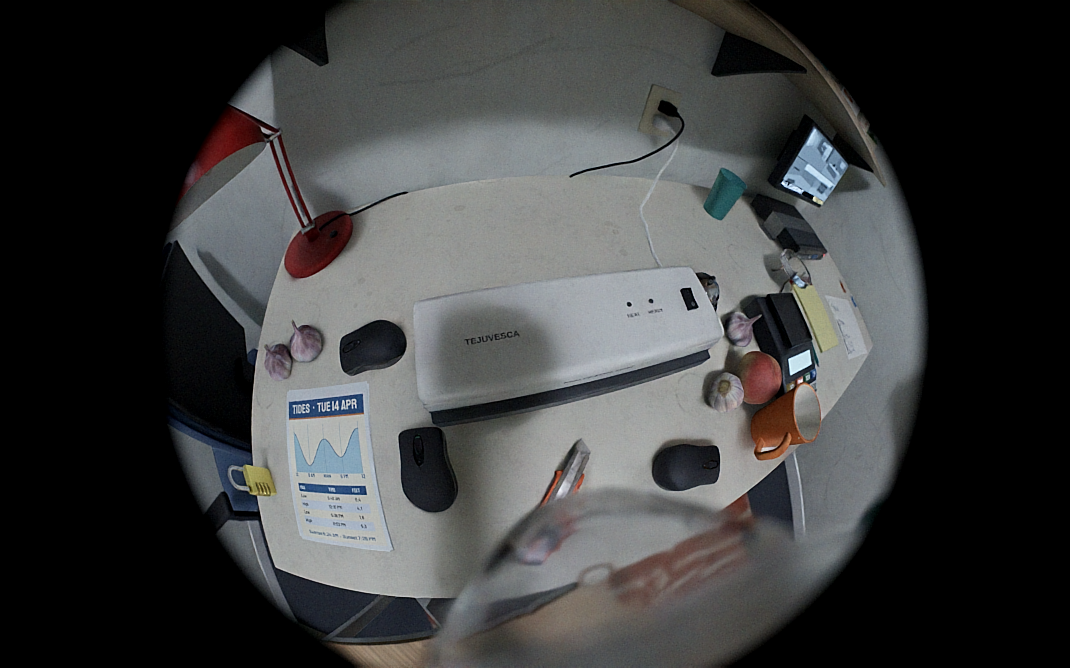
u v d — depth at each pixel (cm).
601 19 23.3
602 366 27.0
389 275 38.7
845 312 51.8
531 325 27.9
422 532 23.6
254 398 25.9
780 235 55.3
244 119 6.6
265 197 32.0
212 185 9.3
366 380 31.1
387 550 21.3
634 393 34.2
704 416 33.4
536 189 51.3
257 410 25.3
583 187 53.4
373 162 39.6
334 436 26.6
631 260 44.8
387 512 24.0
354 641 14.0
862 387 54.8
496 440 30.0
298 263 36.1
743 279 47.3
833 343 43.0
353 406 28.8
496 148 46.1
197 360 20.6
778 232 55.5
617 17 22.7
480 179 51.8
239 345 41.3
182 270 17.8
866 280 50.5
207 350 25.3
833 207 58.8
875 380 47.4
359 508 23.0
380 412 29.5
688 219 53.5
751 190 66.2
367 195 45.5
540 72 32.9
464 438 29.7
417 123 36.2
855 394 58.6
